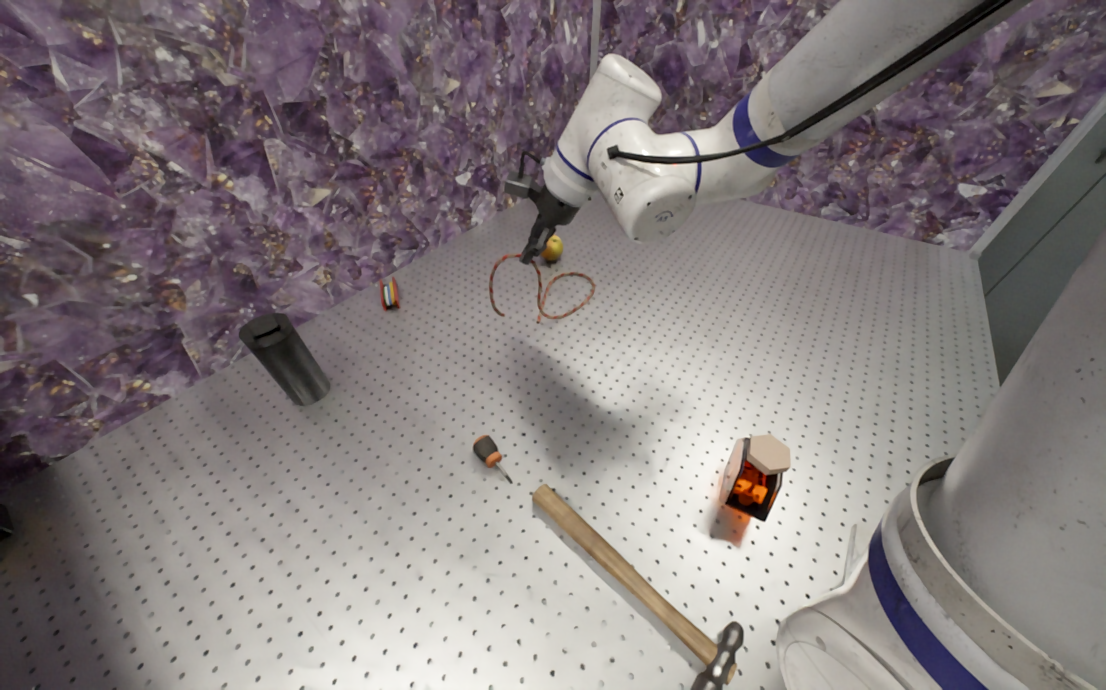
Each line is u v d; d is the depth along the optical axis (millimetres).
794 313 892
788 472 607
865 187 1128
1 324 531
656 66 1266
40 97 484
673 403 708
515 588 496
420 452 640
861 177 1120
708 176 494
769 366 772
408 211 995
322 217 825
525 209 1309
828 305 912
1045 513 157
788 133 395
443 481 603
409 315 902
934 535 214
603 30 1297
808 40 358
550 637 459
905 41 296
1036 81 849
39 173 507
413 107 893
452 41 906
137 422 690
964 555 193
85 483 610
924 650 205
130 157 566
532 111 1223
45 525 560
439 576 507
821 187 1190
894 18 291
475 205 1183
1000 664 175
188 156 616
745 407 699
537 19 1090
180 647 455
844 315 884
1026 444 164
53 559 527
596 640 456
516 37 1055
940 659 197
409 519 561
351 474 613
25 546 539
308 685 430
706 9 1109
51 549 536
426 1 822
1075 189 1062
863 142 1074
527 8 1046
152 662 446
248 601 489
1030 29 816
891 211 1124
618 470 613
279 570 514
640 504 573
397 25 794
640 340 831
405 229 1009
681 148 479
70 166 525
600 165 503
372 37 765
